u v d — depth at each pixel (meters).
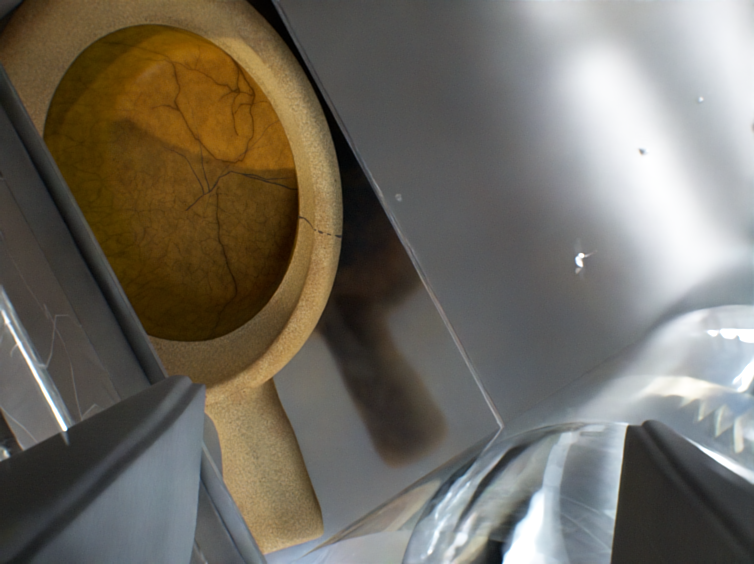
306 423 0.797
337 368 0.778
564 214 0.370
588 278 0.371
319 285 0.681
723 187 0.349
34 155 0.454
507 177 0.375
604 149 0.361
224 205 0.779
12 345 0.381
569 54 0.360
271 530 0.708
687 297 0.359
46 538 0.066
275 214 0.763
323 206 0.669
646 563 0.092
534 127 0.368
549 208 0.372
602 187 0.363
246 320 0.734
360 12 0.385
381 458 0.778
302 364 0.789
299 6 0.393
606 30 0.354
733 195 0.348
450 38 0.374
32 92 0.757
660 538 0.089
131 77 0.778
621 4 0.350
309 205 0.687
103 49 0.747
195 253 0.793
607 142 0.360
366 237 0.751
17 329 0.380
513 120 0.371
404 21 0.379
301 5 0.393
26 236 0.396
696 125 0.348
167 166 0.790
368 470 0.784
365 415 0.777
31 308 0.386
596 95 0.359
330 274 0.681
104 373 0.397
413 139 0.386
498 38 0.368
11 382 0.384
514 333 0.385
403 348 0.756
